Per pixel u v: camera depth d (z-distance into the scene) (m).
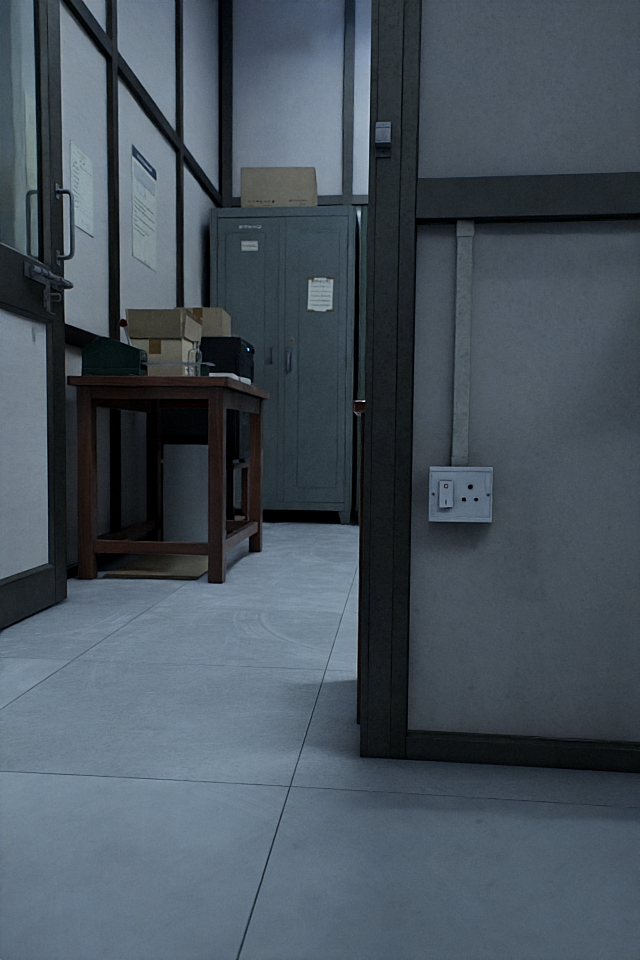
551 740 1.270
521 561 1.264
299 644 1.987
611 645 1.257
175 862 0.963
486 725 1.286
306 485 4.810
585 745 1.252
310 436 4.790
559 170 1.223
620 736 1.264
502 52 1.222
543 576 1.262
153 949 0.802
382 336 1.241
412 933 0.831
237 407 3.050
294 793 1.152
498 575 1.269
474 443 1.261
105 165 3.240
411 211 1.225
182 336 3.328
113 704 1.527
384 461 1.252
